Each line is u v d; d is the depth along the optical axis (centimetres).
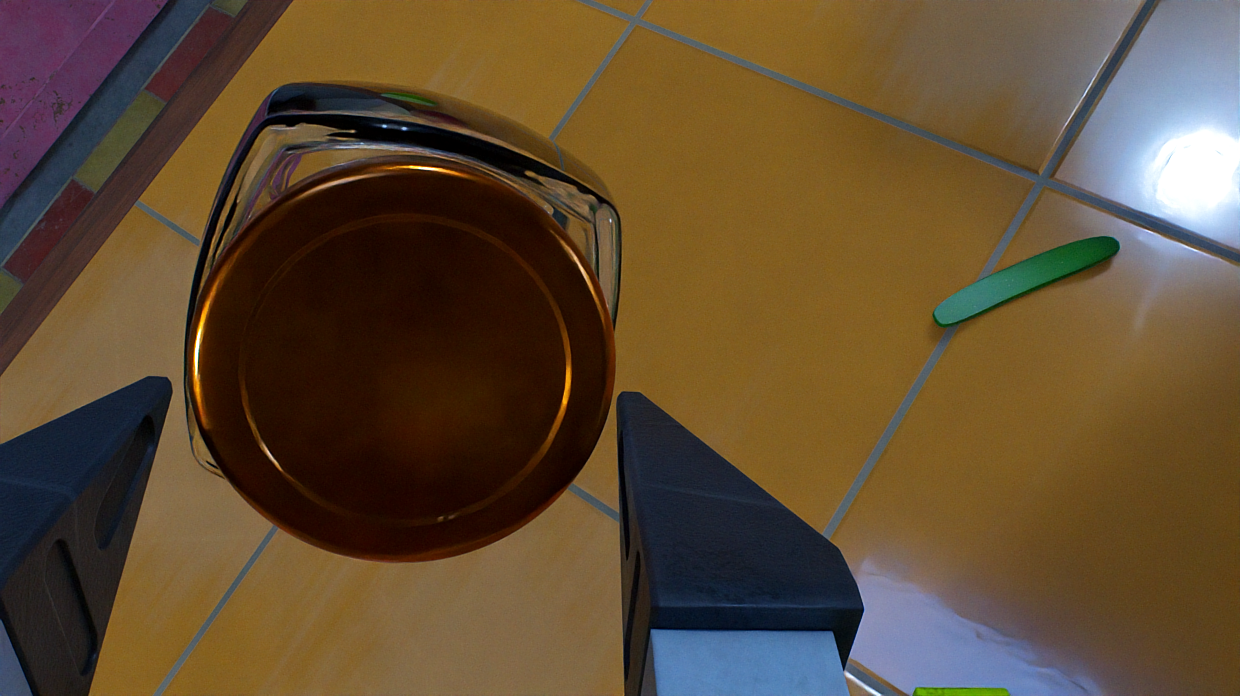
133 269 52.0
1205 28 40.8
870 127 43.3
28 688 12.6
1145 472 35.6
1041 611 34.9
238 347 14.3
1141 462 35.7
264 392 14.6
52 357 51.4
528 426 15.5
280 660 42.0
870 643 36.0
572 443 15.7
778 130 44.5
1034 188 40.4
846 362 39.9
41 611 12.8
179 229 52.1
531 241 14.7
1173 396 36.2
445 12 52.4
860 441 38.7
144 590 45.0
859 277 41.0
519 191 15.0
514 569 40.6
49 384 50.8
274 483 14.9
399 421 15.1
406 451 15.2
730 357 41.3
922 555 36.6
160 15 182.9
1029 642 34.7
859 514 37.7
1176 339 36.9
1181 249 37.9
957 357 38.8
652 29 48.3
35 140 172.4
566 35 49.7
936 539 36.7
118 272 52.2
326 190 13.9
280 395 14.6
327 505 15.2
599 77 48.2
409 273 14.5
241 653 42.6
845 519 37.8
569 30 49.7
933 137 42.3
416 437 15.2
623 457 17.2
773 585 12.7
